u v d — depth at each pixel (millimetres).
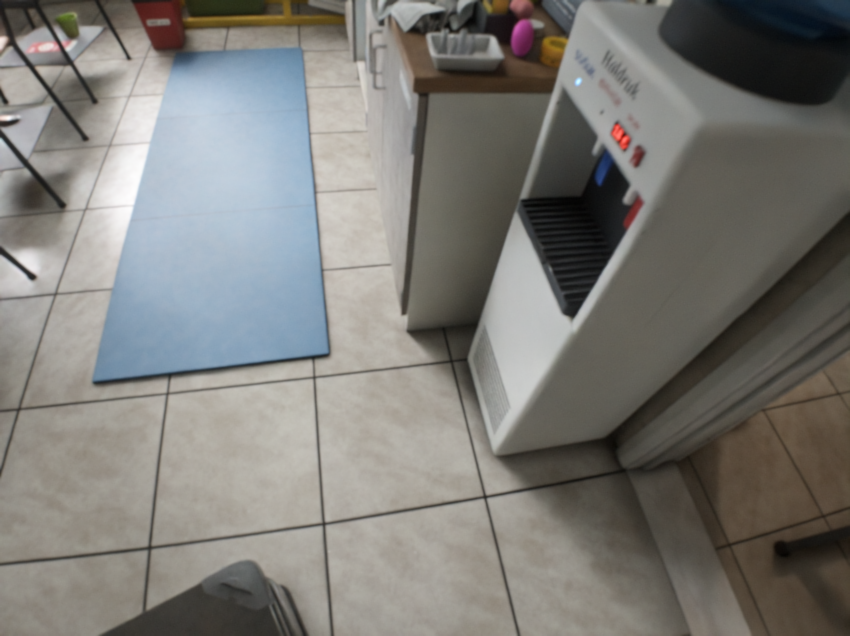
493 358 1112
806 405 1377
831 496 1205
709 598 1038
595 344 749
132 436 1158
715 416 940
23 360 1251
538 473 1193
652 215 509
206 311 1389
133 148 1839
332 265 1551
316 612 970
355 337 1393
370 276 1537
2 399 1178
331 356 1348
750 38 433
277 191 1730
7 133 1576
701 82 465
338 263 1559
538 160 779
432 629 969
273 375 1296
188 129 1921
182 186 1708
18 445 1112
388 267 1566
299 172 1805
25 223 1555
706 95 448
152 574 980
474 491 1153
